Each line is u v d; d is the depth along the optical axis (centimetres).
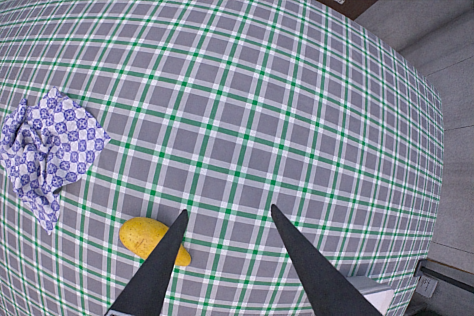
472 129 54.2
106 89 25.7
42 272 21.2
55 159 22.4
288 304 29.8
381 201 34.5
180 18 28.4
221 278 28.0
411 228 36.8
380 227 34.3
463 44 53.3
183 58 28.3
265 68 30.7
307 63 32.4
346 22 35.5
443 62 71.2
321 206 31.5
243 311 28.3
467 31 47.9
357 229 33.0
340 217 32.3
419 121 38.9
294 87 31.5
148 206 26.5
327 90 32.8
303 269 8.4
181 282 26.7
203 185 28.2
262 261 29.3
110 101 25.9
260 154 29.9
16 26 19.9
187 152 27.9
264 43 31.0
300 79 31.9
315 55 32.8
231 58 29.7
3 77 19.9
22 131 18.0
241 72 29.9
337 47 34.1
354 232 32.8
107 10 25.6
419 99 39.6
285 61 31.5
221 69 29.3
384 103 35.9
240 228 28.9
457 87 62.9
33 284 20.2
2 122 20.3
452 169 65.5
